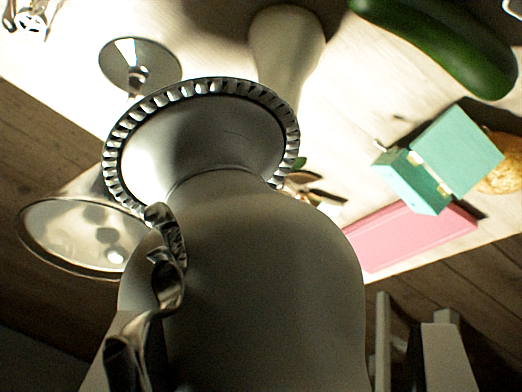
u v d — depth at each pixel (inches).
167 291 6.19
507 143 27.46
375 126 28.55
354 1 21.92
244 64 26.66
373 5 21.75
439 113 27.57
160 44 26.30
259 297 6.60
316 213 7.38
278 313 6.58
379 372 96.15
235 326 6.52
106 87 28.44
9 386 124.37
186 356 6.61
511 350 112.54
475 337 110.21
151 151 8.54
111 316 118.17
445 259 93.55
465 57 22.59
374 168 29.28
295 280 6.74
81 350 131.13
